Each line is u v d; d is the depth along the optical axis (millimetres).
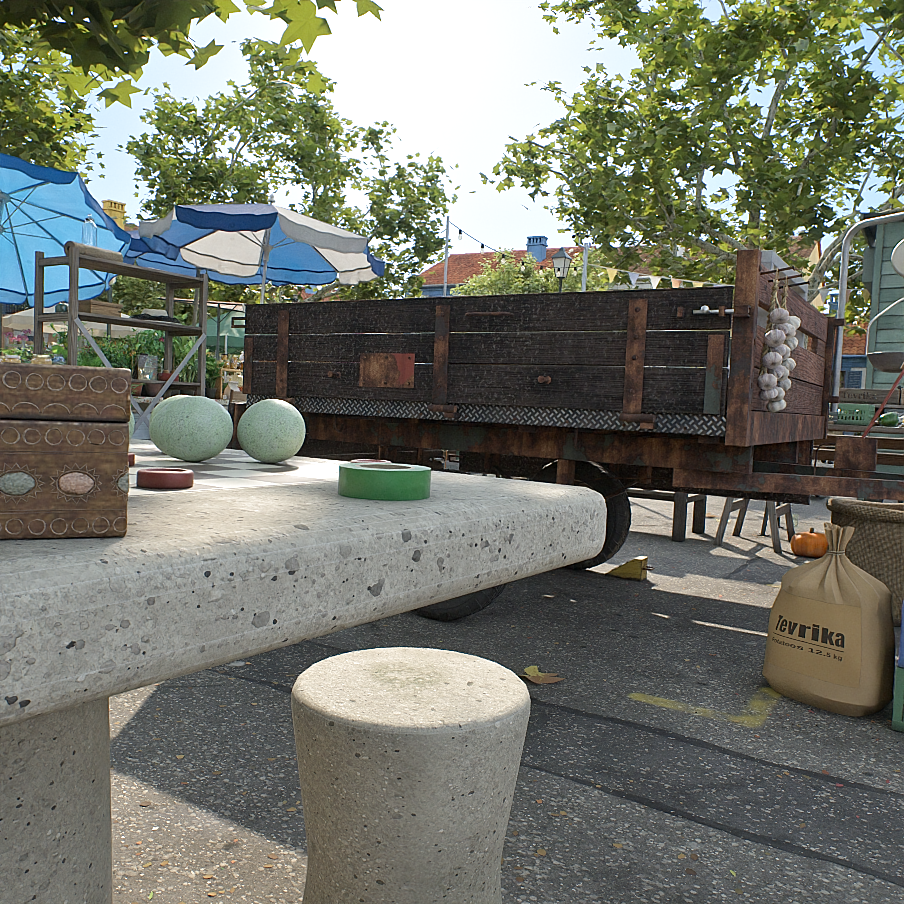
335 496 525
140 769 1713
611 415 2454
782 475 2628
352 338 2947
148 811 1544
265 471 671
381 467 561
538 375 2553
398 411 2877
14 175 5365
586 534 629
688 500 5106
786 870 1439
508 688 1042
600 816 1601
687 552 4692
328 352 3009
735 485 2659
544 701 2213
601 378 2441
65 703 298
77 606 295
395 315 2842
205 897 1289
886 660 2210
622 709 2180
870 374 7535
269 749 1837
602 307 2434
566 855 1456
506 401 2616
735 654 2728
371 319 2898
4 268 6187
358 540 420
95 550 318
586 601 3386
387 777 911
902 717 2196
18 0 3120
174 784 1654
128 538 345
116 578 310
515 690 1036
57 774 557
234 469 676
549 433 2933
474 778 937
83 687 301
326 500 502
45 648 286
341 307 2971
